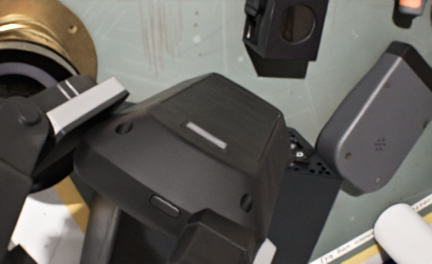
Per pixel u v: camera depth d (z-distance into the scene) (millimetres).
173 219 127
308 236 371
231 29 379
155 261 340
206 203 128
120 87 148
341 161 411
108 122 136
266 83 407
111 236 326
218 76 217
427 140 487
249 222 130
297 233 367
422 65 414
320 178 351
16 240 401
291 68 408
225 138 150
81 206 405
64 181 391
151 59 371
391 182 496
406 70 409
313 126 439
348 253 522
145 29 360
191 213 126
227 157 137
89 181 132
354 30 410
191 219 122
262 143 164
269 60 399
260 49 353
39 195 391
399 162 438
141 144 131
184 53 376
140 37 361
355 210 497
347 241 513
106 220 344
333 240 506
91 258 378
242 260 116
